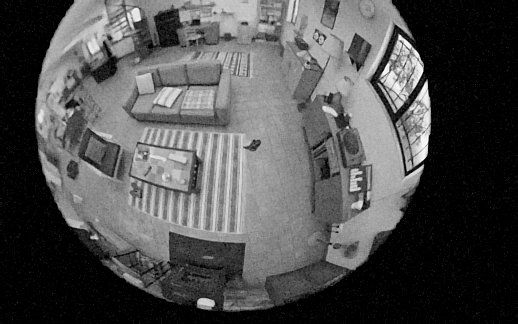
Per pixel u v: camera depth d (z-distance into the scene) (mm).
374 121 775
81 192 918
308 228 1097
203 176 1657
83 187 1032
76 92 3390
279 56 3520
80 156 812
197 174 1552
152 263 534
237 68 3051
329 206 880
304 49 2207
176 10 3017
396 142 407
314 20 1705
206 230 1191
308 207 1311
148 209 1262
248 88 2638
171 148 1443
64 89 2515
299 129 2081
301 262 693
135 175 1191
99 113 2312
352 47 853
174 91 1860
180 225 1198
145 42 3959
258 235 1143
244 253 963
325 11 1243
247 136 2024
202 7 3187
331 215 776
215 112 1782
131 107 1837
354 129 1134
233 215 1339
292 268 645
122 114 2281
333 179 983
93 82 3501
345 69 1250
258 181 1619
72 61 2751
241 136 2022
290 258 804
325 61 1732
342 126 1199
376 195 468
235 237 1138
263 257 894
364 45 662
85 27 1310
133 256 517
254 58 3367
